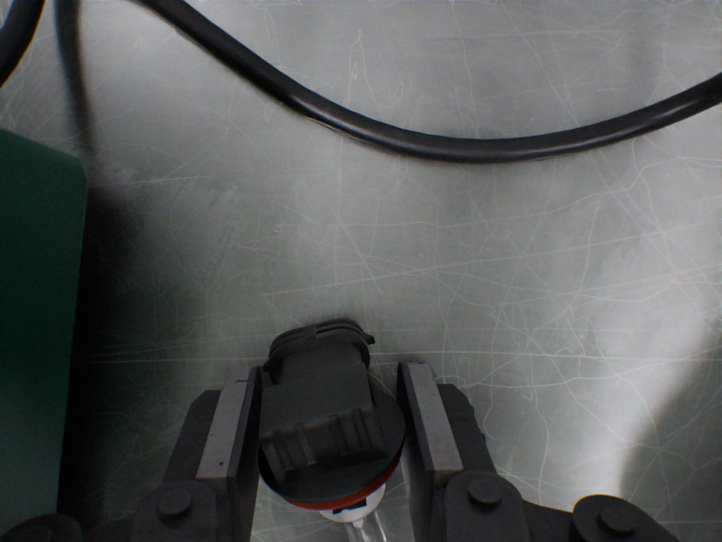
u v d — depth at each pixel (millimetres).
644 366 136
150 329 139
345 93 137
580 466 136
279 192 138
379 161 137
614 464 136
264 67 132
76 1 139
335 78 137
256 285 138
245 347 139
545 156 131
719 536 135
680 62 135
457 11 136
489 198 136
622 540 79
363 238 137
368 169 137
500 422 137
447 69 136
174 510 82
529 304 136
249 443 108
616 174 135
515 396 137
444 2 136
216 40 132
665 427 136
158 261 139
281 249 138
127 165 139
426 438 101
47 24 139
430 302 137
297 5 137
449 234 137
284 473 106
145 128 139
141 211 139
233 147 138
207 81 138
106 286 140
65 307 122
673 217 135
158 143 139
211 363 139
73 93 139
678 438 136
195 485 88
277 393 113
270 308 138
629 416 136
